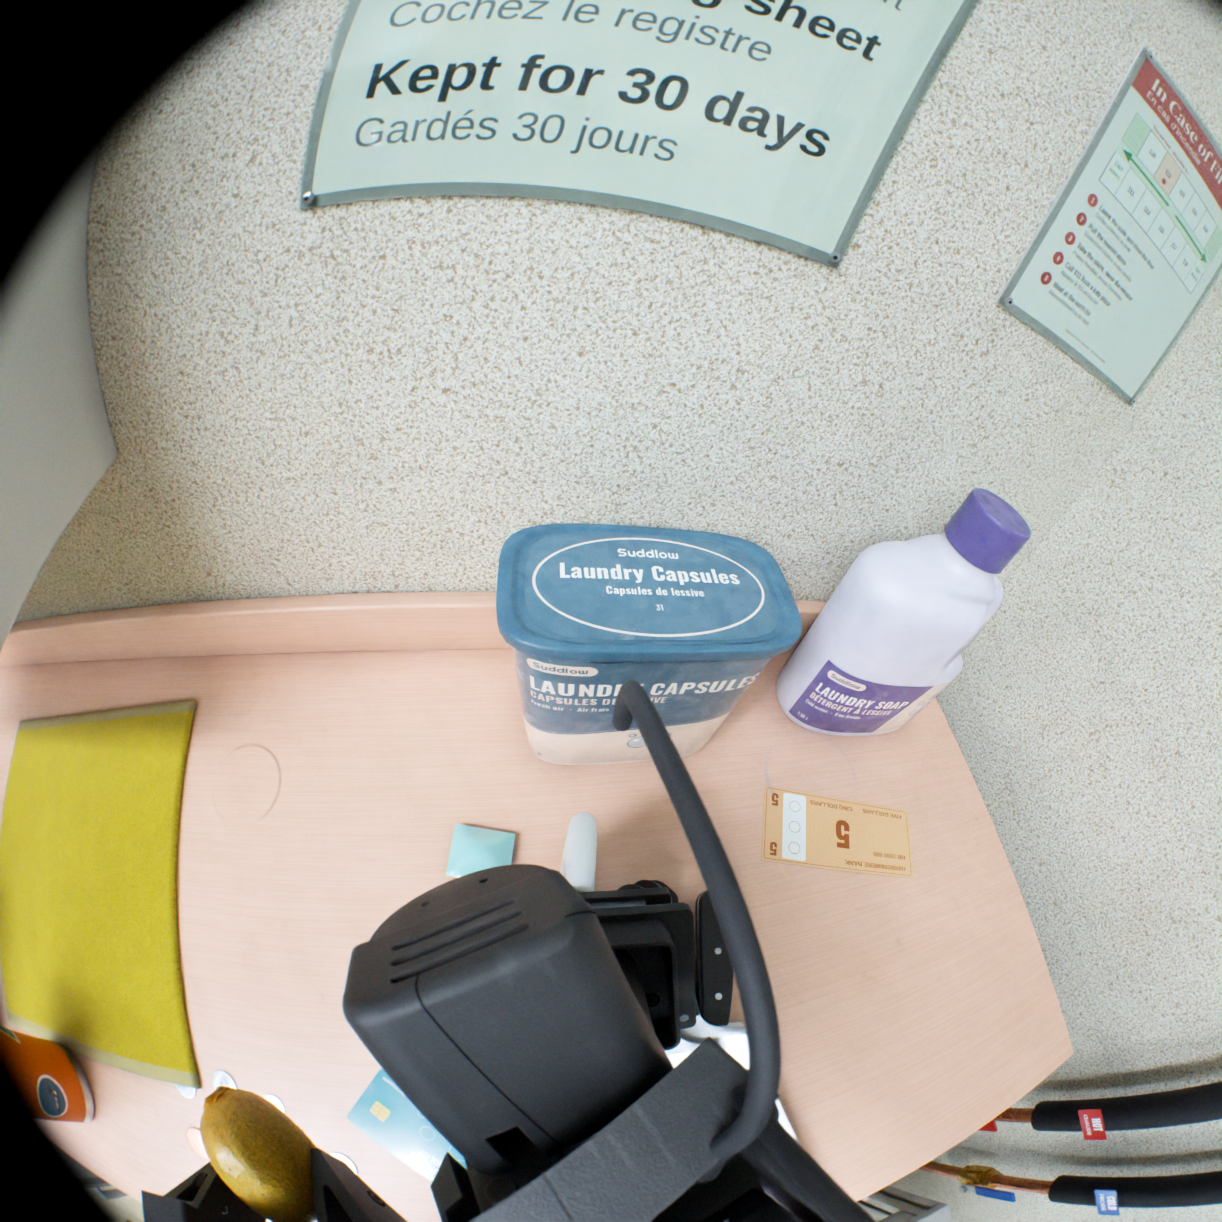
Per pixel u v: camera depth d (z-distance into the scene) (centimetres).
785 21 9.8
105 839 16.7
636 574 30.9
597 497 35.2
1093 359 31.5
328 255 14.5
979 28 8.8
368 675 36.8
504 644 42.6
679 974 20.2
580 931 8.1
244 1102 6.5
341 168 10.6
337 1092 18.1
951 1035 34.3
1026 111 13.8
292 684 33.2
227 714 28.9
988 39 9.4
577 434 30.4
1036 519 49.3
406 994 6.2
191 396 15.7
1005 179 18.6
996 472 42.1
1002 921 42.8
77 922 11.0
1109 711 45.2
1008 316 28.1
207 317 12.7
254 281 13.1
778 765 45.8
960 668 45.9
